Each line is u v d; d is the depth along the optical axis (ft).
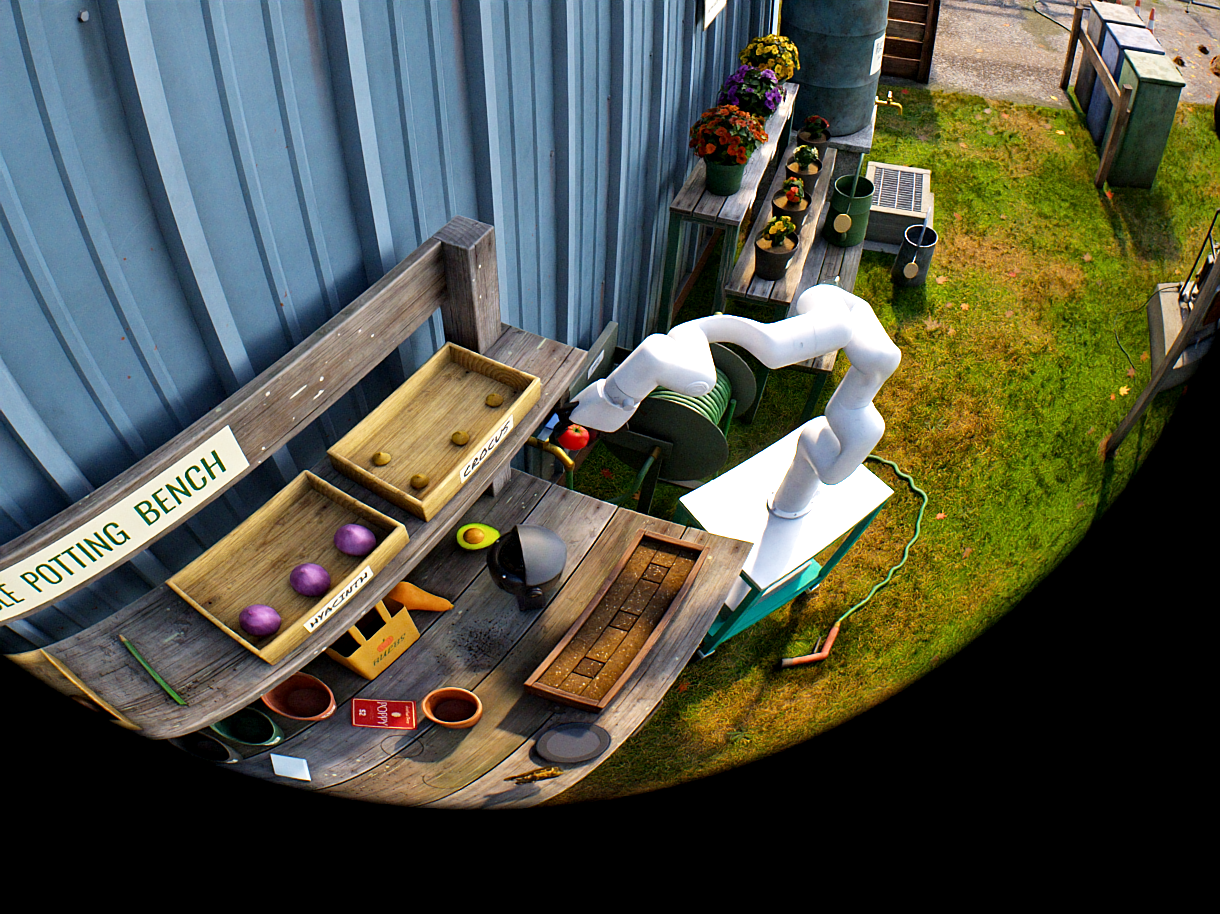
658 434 5.113
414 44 3.488
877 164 11.195
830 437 3.471
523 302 4.893
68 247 1.958
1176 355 3.091
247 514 2.645
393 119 3.413
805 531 3.518
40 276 1.839
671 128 7.487
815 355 3.197
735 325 3.474
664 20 6.478
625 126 5.935
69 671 1.020
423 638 2.734
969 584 3.274
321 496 2.486
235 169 2.598
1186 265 5.910
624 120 5.892
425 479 2.566
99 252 2.051
